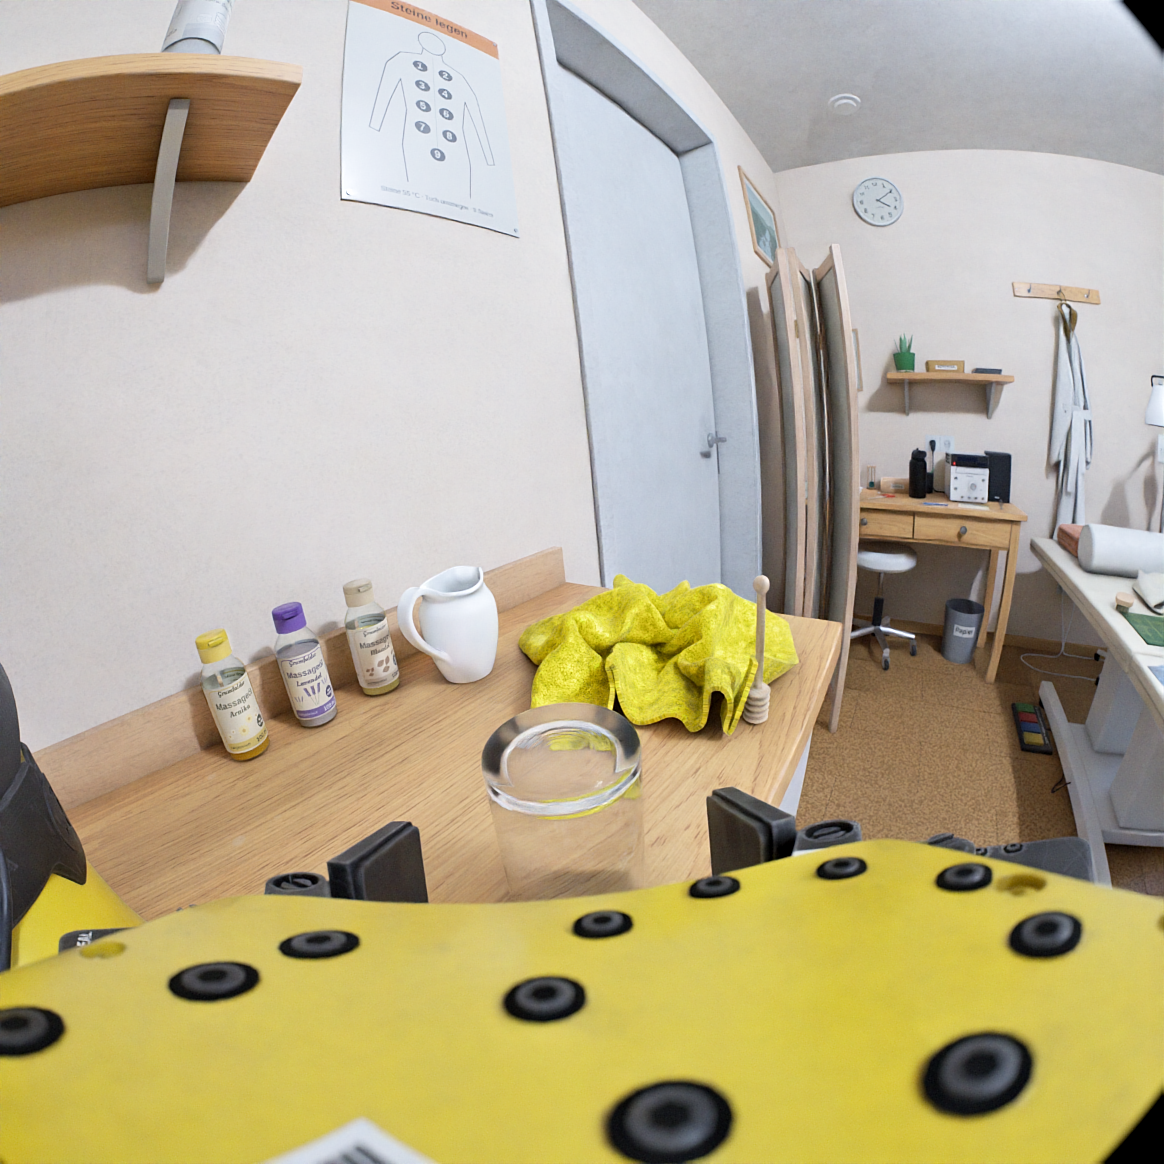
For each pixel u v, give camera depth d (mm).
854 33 688
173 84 144
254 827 255
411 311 496
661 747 315
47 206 162
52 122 93
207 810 266
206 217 295
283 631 361
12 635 213
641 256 1106
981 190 1127
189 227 286
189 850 225
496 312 594
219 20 147
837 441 1407
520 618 600
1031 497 1456
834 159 1581
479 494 609
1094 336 963
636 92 918
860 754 1348
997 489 1456
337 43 320
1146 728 483
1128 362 844
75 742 248
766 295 1587
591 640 417
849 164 1554
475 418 590
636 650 419
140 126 163
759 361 1501
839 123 1266
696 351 1388
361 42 339
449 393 555
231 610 383
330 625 467
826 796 1217
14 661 214
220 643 316
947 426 1704
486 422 605
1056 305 1075
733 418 1479
